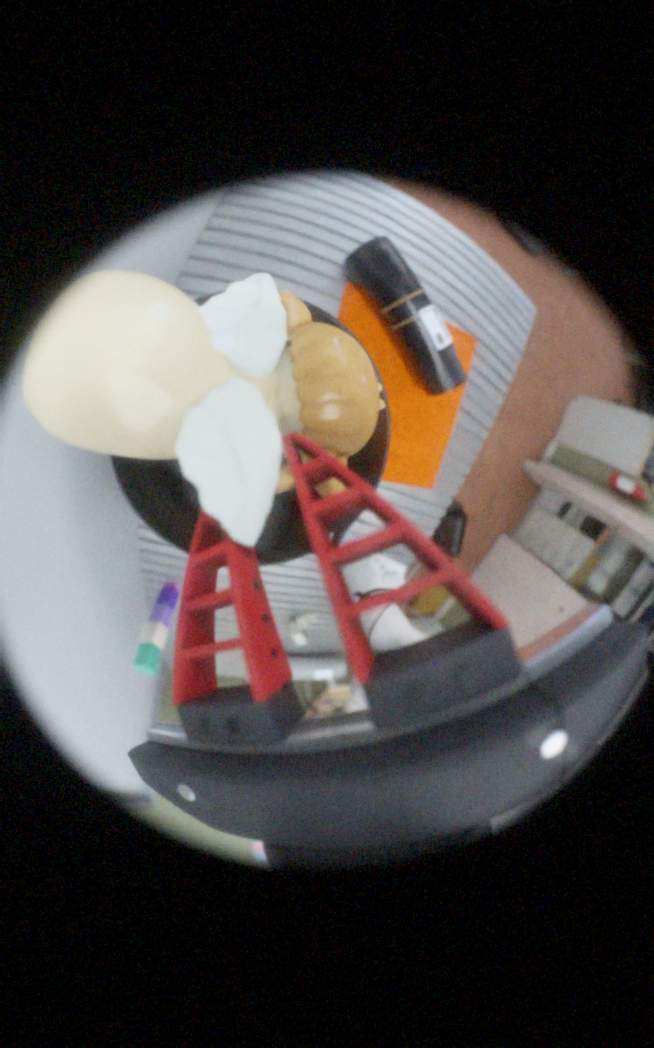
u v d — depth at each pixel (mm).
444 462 557
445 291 333
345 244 261
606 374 1316
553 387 1325
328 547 58
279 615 726
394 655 51
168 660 750
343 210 212
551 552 1639
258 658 50
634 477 893
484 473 1620
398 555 692
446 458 552
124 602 428
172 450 62
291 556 326
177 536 279
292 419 82
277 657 58
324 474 67
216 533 74
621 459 996
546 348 1132
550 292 855
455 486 620
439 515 647
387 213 219
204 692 59
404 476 549
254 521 62
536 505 1861
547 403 1397
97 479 270
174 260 195
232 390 59
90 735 197
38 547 157
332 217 224
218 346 54
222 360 56
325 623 794
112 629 364
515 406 1364
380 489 557
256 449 64
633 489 839
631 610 1033
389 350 390
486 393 477
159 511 270
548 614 1419
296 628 690
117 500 349
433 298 341
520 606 1682
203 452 56
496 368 444
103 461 275
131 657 460
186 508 316
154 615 468
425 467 548
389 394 439
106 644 332
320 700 1403
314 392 71
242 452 61
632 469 906
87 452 228
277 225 218
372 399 81
